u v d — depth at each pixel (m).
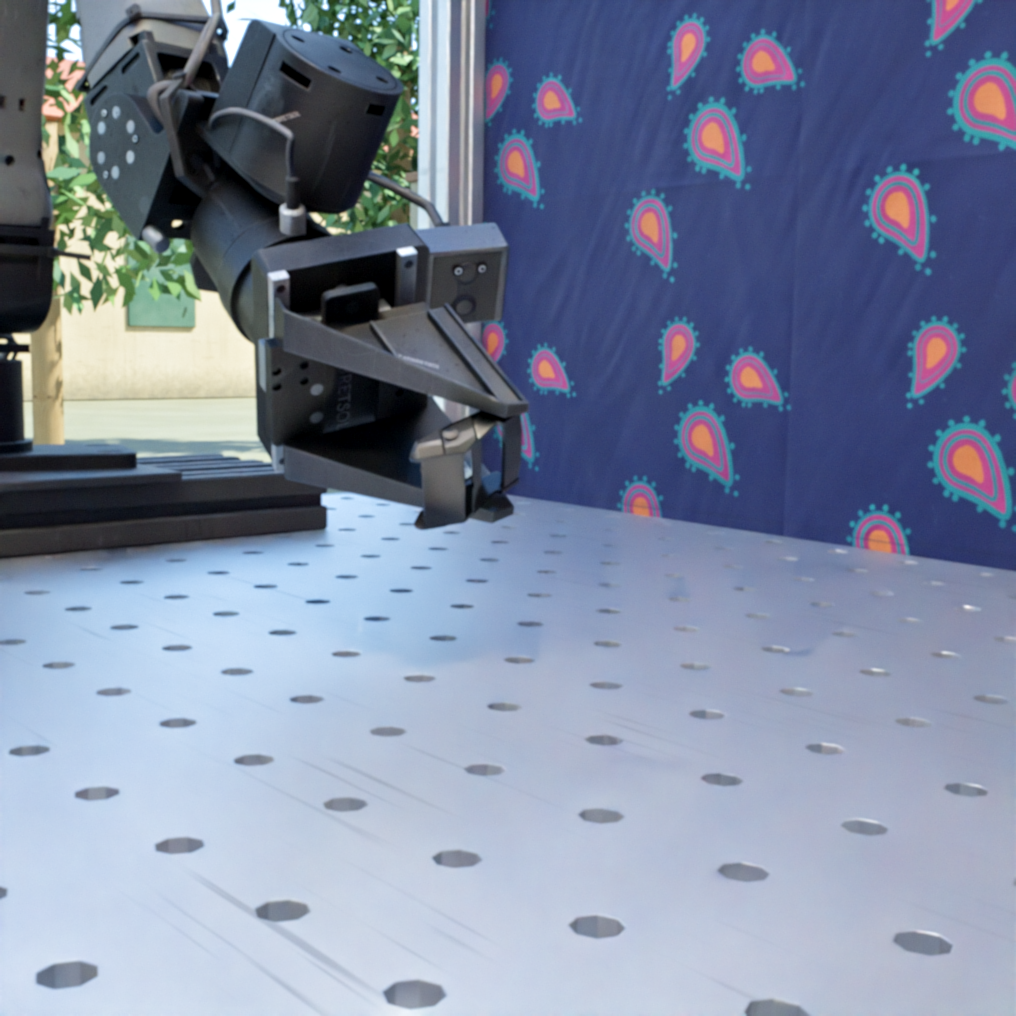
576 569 0.774
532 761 0.420
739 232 0.931
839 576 0.766
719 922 0.306
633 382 1.018
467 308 0.639
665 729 0.457
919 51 0.817
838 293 0.873
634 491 1.025
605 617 0.641
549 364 1.088
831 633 0.614
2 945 0.288
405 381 0.531
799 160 0.889
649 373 1.005
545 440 1.098
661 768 0.416
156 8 0.657
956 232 0.806
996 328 0.791
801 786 0.401
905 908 0.315
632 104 1.000
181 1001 0.266
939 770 0.418
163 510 0.844
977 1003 0.270
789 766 0.420
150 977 0.275
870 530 0.867
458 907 0.312
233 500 0.875
